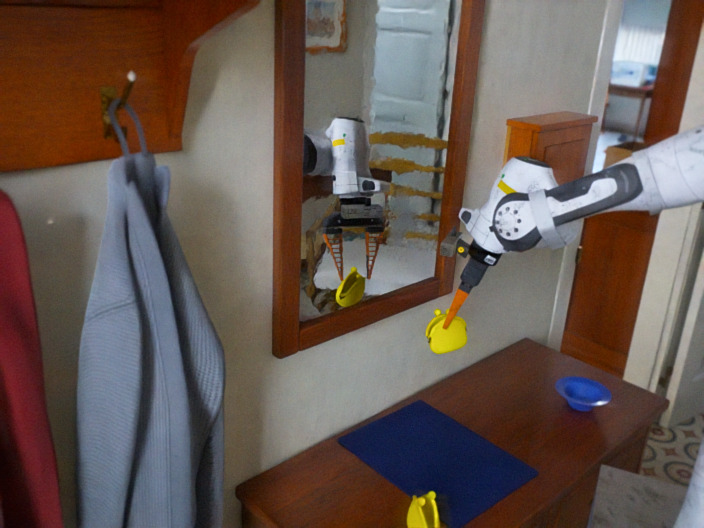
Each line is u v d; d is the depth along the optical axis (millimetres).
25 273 845
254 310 1242
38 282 950
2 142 845
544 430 1549
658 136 2969
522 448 1482
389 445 1463
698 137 994
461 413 1597
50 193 924
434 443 1477
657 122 2959
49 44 848
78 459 1025
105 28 889
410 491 1330
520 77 1594
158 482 1025
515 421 1577
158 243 925
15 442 906
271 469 1378
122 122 943
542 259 1933
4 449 935
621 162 1054
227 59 1049
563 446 1496
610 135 9869
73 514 1105
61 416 1037
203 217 1105
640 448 1726
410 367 1642
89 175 954
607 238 3232
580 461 1450
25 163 871
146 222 879
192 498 1098
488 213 1277
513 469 1408
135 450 1000
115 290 907
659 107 2940
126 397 936
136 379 930
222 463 1117
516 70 1575
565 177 1698
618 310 3271
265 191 1177
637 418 1612
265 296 1250
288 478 1355
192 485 1089
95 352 948
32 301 867
